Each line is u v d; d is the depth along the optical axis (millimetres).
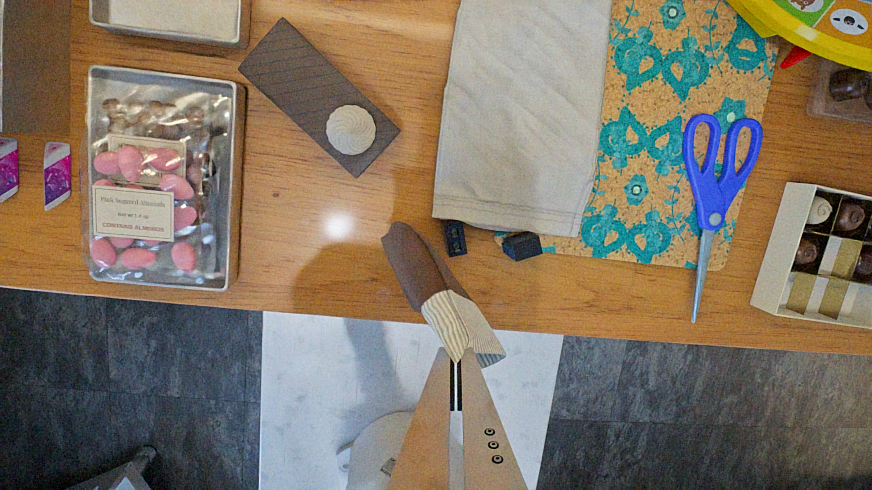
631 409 1554
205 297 402
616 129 407
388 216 405
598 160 411
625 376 1524
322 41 370
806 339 481
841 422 1674
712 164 412
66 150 362
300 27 366
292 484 605
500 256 424
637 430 1574
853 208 427
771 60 409
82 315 1290
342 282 413
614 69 396
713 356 1547
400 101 386
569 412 1529
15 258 378
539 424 626
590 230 423
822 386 1627
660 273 445
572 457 1568
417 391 596
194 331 1336
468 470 138
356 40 373
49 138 362
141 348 1329
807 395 1628
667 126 411
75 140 364
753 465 1666
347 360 577
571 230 417
